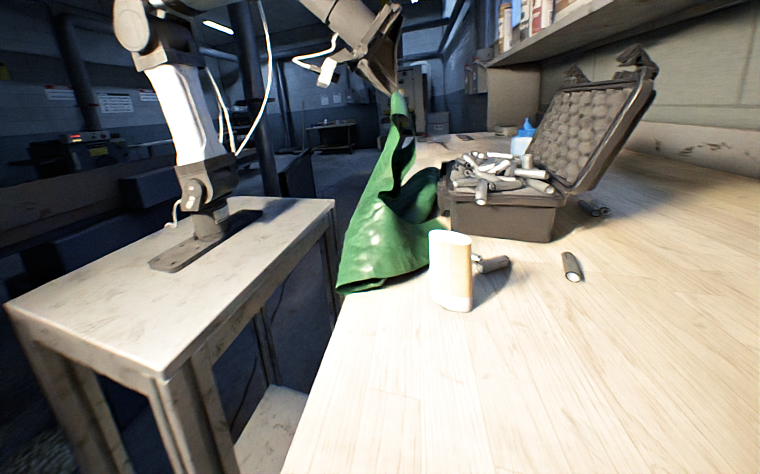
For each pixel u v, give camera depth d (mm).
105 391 797
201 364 245
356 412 155
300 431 149
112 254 421
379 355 189
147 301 296
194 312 271
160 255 383
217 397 261
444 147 989
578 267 260
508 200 297
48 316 288
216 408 259
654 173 498
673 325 189
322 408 159
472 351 185
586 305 214
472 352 184
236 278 322
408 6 5234
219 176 407
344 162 4793
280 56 5986
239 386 934
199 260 374
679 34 550
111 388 803
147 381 224
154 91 5137
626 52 253
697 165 514
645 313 201
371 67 348
